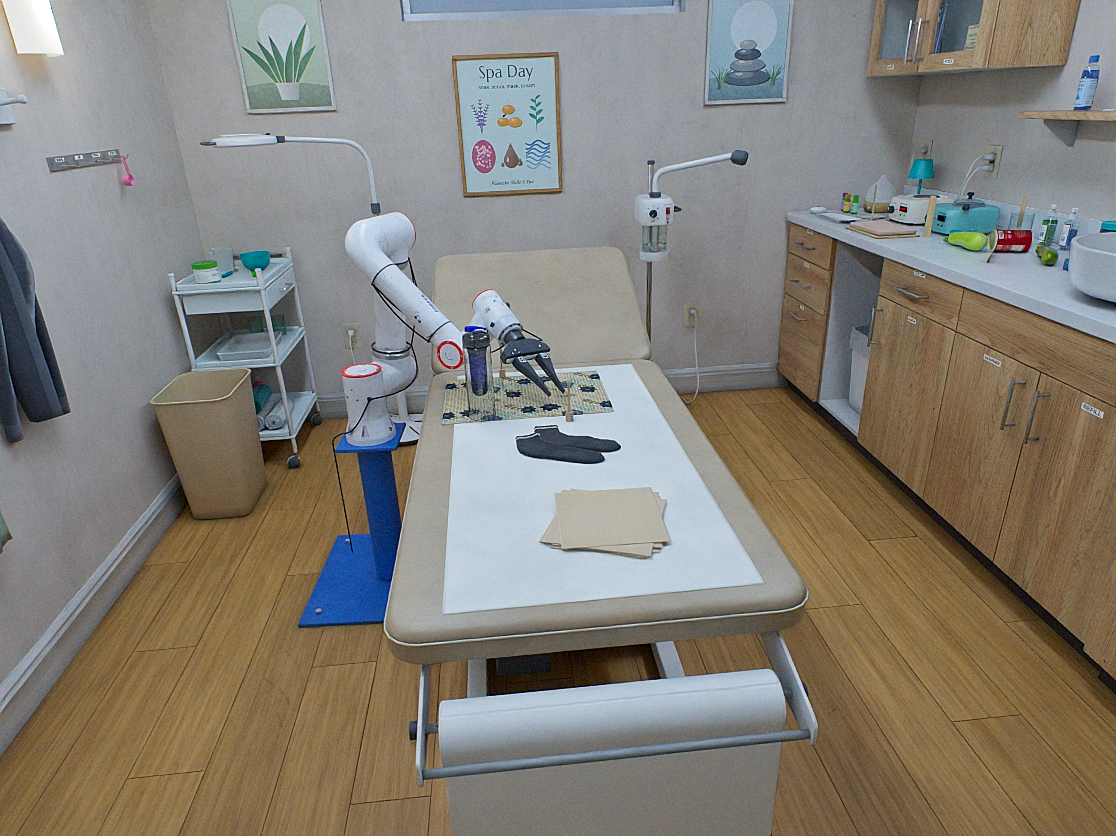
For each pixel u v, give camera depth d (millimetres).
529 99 3111
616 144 3224
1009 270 2167
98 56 2462
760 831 1198
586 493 1448
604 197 3312
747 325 3631
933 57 2663
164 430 2569
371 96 3054
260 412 3127
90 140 2374
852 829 1496
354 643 2076
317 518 2722
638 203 2971
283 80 2993
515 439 1710
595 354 2236
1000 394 2063
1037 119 2575
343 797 1611
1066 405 1824
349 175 3171
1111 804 1526
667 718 1082
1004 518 2083
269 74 2980
